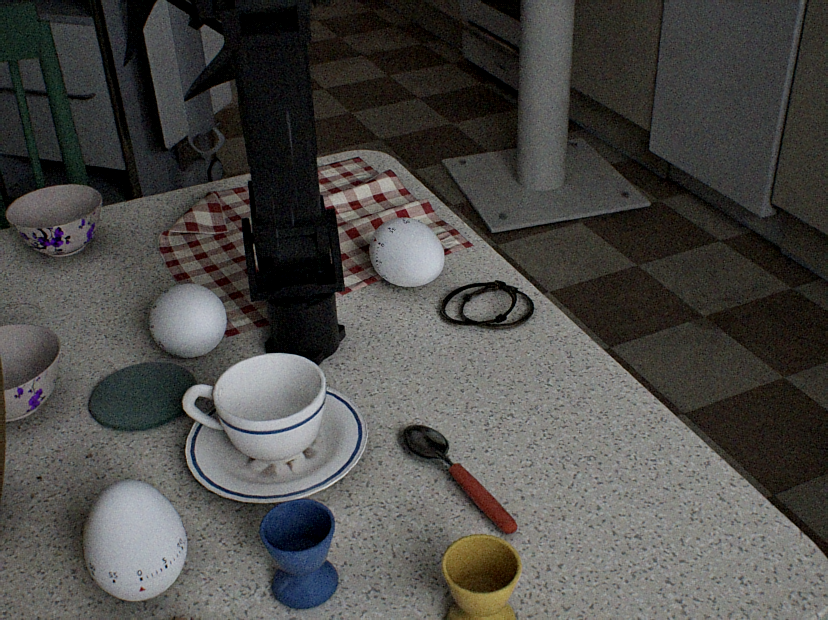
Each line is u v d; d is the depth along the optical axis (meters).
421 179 2.834
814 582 0.638
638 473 0.729
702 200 2.649
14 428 0.807
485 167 2.848
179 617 0.639
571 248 2.471
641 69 2.626
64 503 0.731
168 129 2.408
